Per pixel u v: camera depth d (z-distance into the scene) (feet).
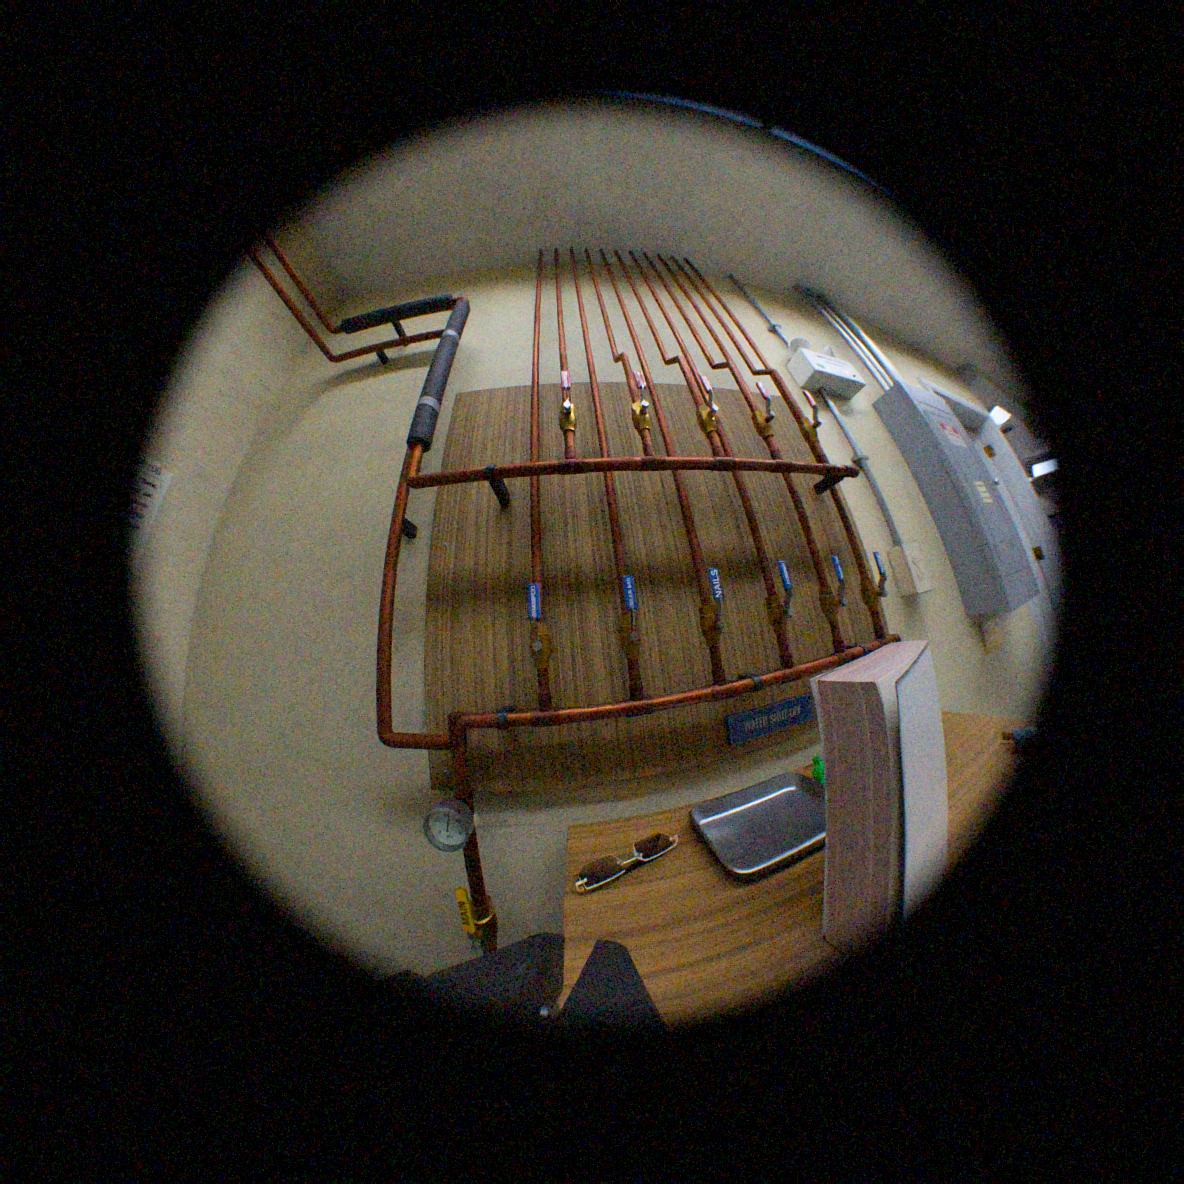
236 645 1.115
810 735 1.214
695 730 1.160
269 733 0.999
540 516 1.439
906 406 1.837
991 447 2.994
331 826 0.900
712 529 1.483
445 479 1.158
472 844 0.841
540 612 1.061
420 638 1.261
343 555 1.357
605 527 1.442
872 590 1.282
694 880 0.617
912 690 0.383
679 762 1.111
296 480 1.492
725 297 2.627
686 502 1.374
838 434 1.958
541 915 0.875
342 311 2.266
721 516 1.513
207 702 0.970
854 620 1.372
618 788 1.112
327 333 2.102
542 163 1.567
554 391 1.740
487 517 1.419
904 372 2.730
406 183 1.453
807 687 1.241
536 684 1.187
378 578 1.335
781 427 1.809
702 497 1.543
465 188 1.668
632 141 1.403
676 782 1.130
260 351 1.492
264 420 1.672
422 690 1.185
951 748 0.741
